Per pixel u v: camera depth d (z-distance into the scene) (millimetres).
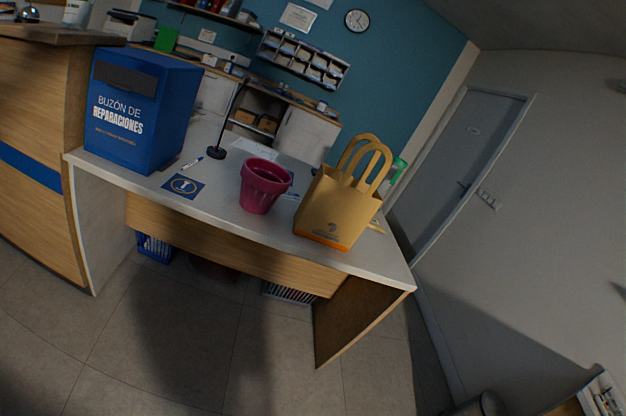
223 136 1032
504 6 1162
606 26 533
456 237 1870
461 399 1157
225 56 2156
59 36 250
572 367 653
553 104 1192
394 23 2054
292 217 750
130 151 517
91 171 485
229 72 1969
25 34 209
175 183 602
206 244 1053
